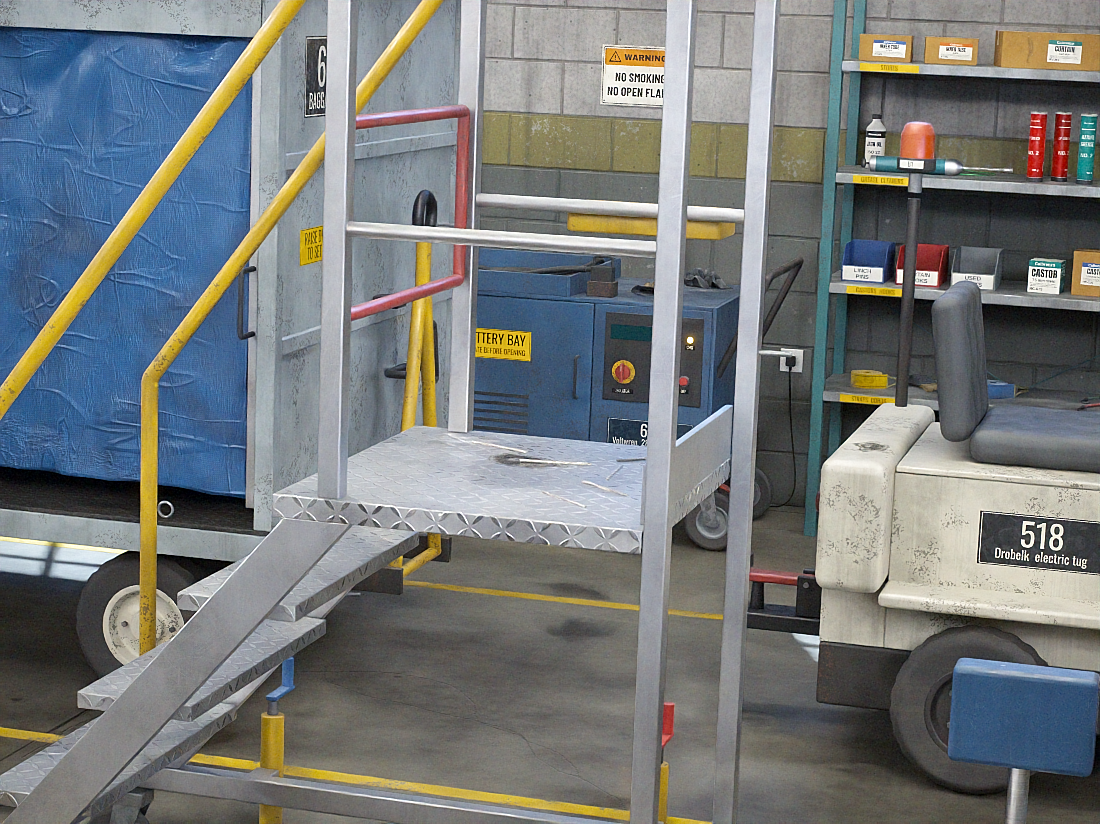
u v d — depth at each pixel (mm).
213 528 5873
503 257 8797
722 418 4358
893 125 8552
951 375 5783
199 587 4153
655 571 3819
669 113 3698
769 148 4358
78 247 5902
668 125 3701
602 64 8811
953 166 8200
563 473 4251
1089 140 8006
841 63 8101
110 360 5932
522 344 8124
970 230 8532
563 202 4483
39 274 5956
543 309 8084
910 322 6403
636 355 8012
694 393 7976
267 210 4652
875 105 8558
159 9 5701
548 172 8941
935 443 6052
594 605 7317
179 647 4087
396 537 4589
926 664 5643
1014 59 7965
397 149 6473
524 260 8776
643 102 8789
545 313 8084
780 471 8868
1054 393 8437
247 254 4680
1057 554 5667
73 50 5829
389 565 6327
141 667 4360
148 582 4850
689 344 7955
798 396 8803
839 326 8673
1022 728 3639
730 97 8702
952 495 5716
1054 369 8525
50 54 5847
